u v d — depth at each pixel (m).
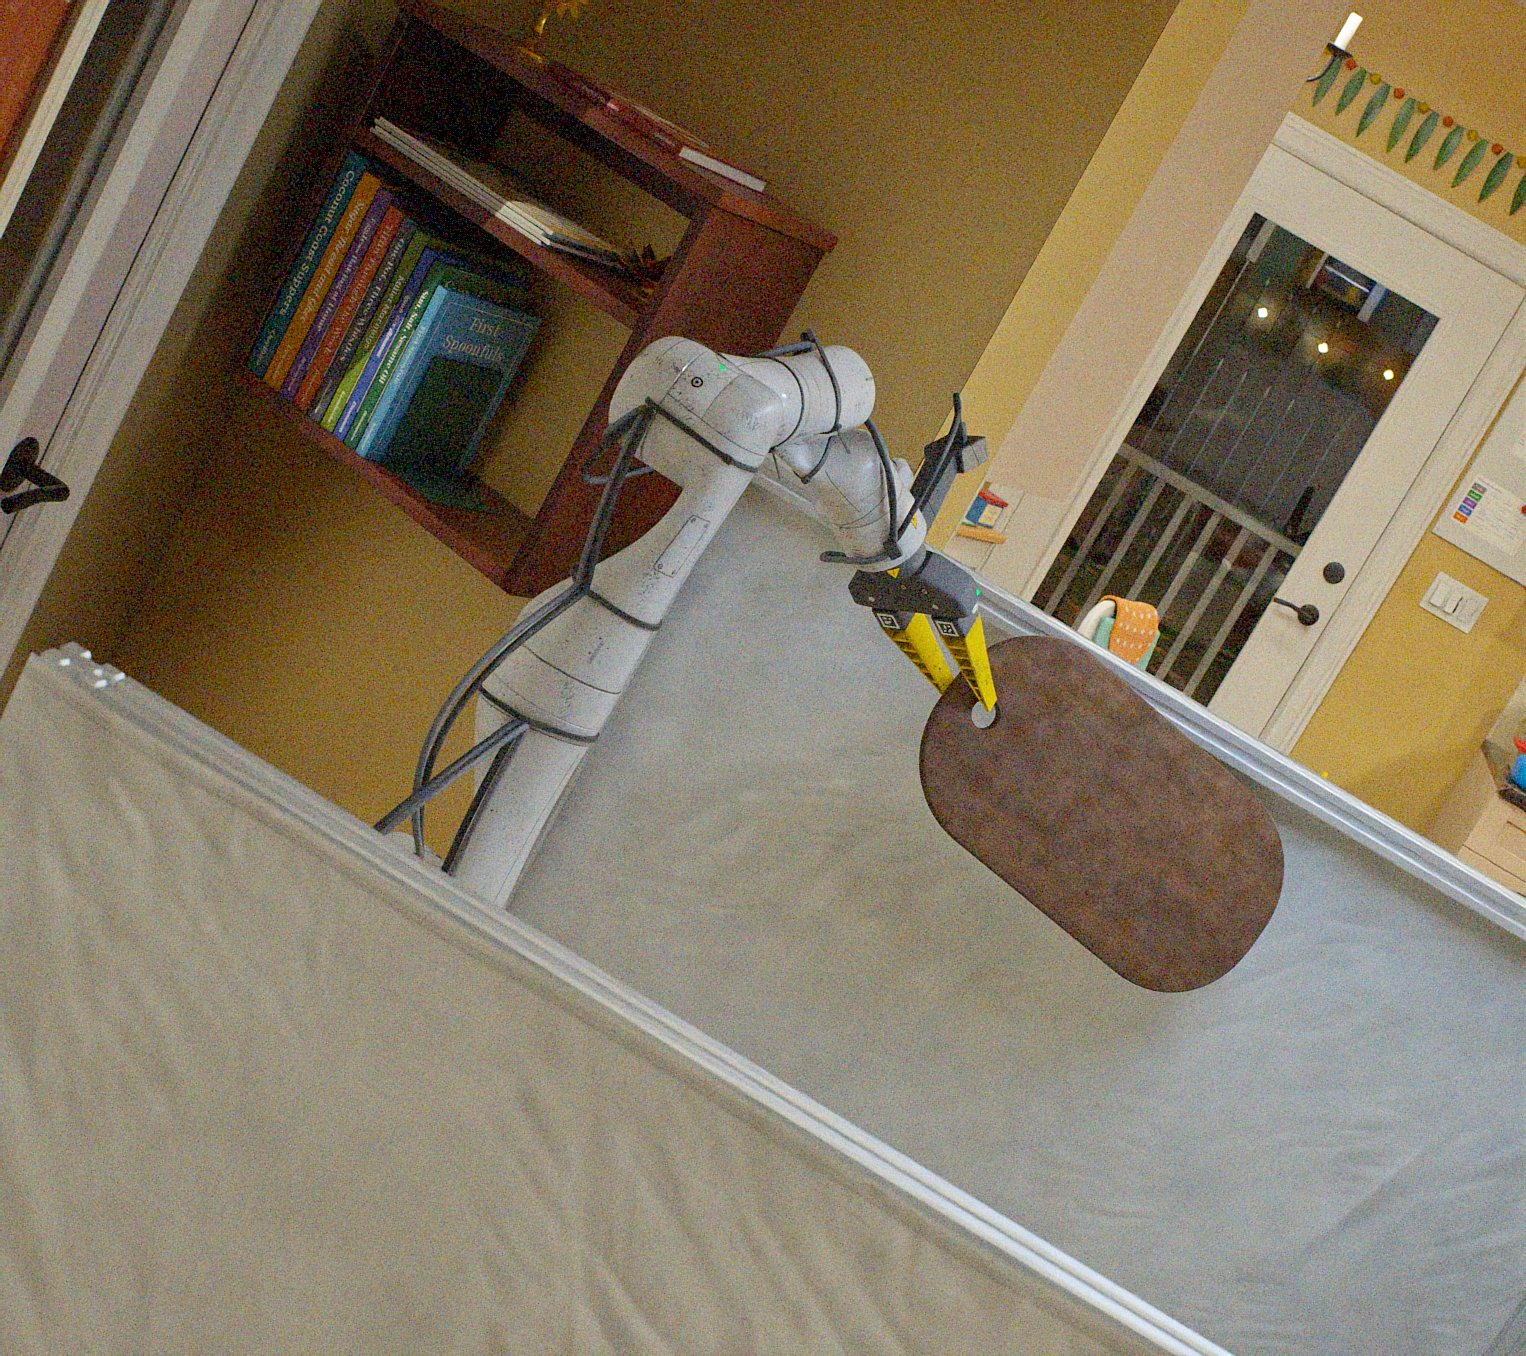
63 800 1.089
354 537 2.975
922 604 2.220
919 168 2.607
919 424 2.591
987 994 2.573
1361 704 7.273
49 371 2.566
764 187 2.705
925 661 2.304
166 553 3.134
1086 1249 2.579
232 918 1.087
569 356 2.827
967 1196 1.079
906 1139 2.614
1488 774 6.868
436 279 2.655
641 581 1.772
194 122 2.564
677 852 2.607
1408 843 2.419
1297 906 2.486
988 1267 1.038
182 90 2.497
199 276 2.761
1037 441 2.848
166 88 2.446
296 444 3.031
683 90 2.767
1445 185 7.007
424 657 2.910
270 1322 1.110
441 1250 1.093
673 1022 1.087
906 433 2.598
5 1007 1.108
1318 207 7.088
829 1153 1.047
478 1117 1.079
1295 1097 2.522
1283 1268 2.548
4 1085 1.114
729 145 2.731
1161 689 2.445
